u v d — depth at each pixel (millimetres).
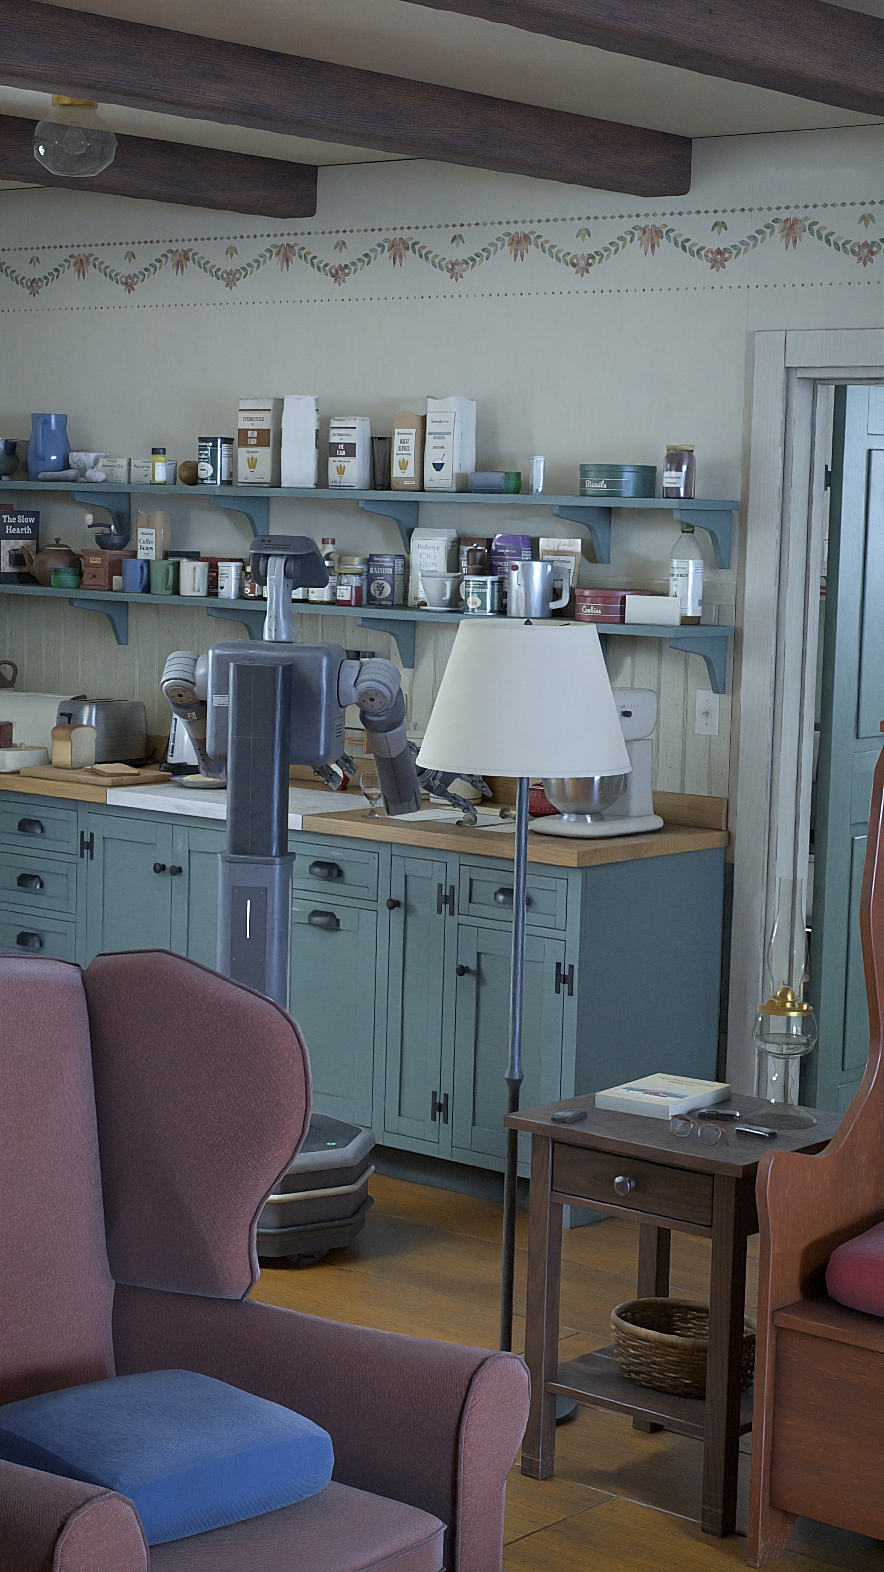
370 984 6824
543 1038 6479
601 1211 4687
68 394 8277
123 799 7308
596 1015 6471
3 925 7719
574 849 6359
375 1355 3509
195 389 7929
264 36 5439
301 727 6096
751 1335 4728
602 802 6579
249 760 6018
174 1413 3360
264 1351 3614
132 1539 2951
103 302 8154
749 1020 6797
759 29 4741
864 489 6833
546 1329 4784
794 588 6692
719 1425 4551
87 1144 3760
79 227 8200
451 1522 3411
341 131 5806
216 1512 3252
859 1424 4320
